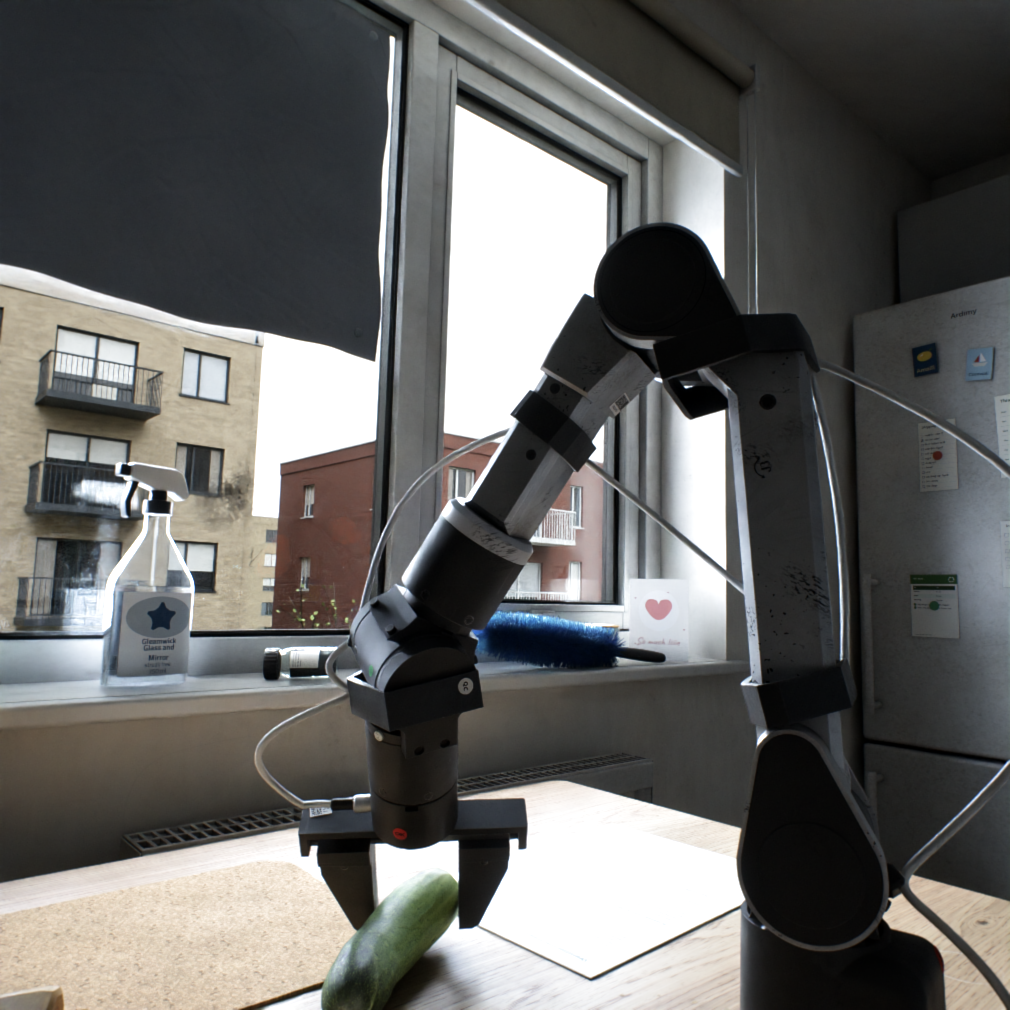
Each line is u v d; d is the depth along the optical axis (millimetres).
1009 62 2039
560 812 930
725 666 1598
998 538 1789
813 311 2022
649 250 400
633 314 399
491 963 544
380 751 475
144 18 1132
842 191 2181
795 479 380
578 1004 493
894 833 1896
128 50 1110
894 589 1950
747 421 392
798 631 372
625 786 1280
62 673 1000
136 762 893
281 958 538
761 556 382
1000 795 1737
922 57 2029
